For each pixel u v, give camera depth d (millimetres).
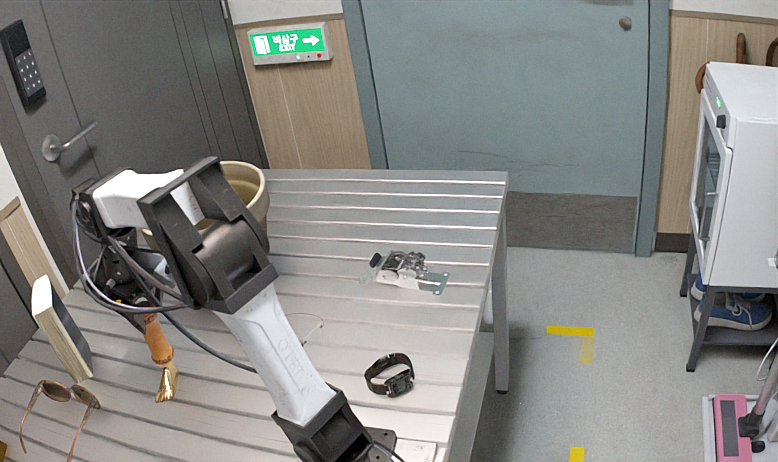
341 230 1303
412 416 883
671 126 1898
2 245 1186
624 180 2042
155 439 899
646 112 1897
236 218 628
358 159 2350
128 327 1138
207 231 615
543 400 1745
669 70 1789
